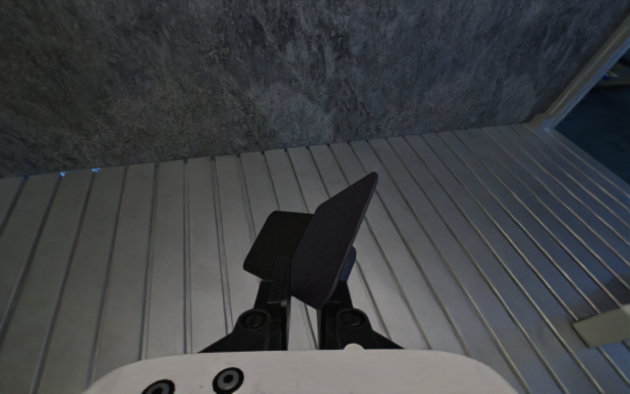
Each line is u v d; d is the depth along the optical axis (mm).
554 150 820
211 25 432
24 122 455
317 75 551
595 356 439
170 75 469
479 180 688
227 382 58
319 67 540
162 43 431
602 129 2707
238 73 501
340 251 113
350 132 697
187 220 520
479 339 433
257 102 556
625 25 689
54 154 511
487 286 496
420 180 657
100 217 488
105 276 425
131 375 61
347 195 148
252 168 613
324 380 60
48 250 439
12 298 390
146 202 520
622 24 694
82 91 447
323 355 67
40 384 342
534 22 614
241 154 638
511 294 491
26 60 396
